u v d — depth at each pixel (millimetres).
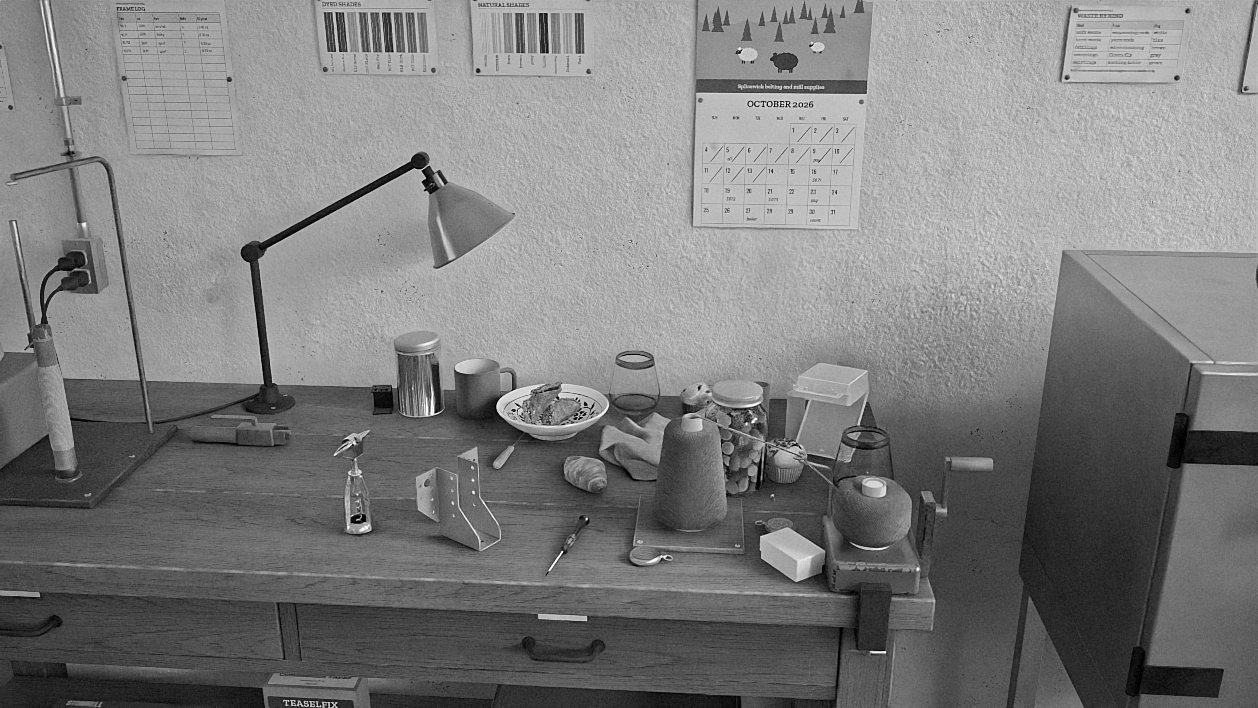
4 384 1835
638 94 2006
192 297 2208
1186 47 1904
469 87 2026
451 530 1638
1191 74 1922
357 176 2098
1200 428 1370
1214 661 1478
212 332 2230
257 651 1664
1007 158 1994
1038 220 2027
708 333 2149
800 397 1950
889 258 2072
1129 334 1572
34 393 1915
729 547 1609
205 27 2022
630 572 1560
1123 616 1567
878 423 2185
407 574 1556
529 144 2052
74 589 1597
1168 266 1780
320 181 2107
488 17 1977
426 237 2128
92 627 1672
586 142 2043
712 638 1594
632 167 2052
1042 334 2098
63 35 2051
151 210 2153
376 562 1586
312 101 2057
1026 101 1958
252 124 2080
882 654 1545
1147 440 1499
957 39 1932
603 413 1964
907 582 1493
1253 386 1347
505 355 2198
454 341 2196
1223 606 1450
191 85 2060
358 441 1634
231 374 2258
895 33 1937
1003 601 2296
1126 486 1569
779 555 1554
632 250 2105
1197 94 1932
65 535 1660
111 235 2177
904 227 2050
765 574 1555
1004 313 2090
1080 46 1917
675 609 1530
